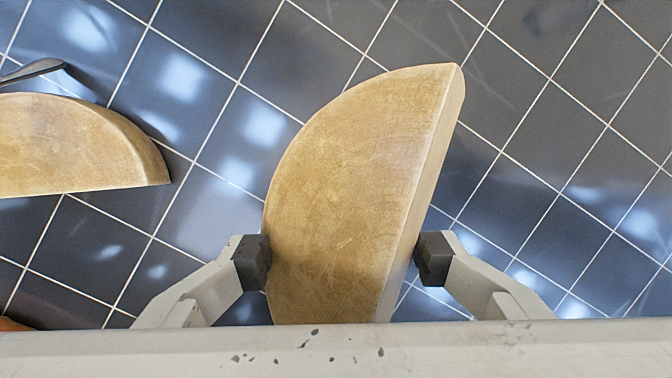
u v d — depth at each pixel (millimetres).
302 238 99
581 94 206
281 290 106
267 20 179
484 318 74
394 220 78
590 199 222
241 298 209
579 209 222
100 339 53
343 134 90
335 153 91
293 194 103
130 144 161
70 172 158
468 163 207
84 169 158
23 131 152
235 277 89
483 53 195
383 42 188
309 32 182
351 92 89
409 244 90
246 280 91
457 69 72
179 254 199
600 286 236
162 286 202
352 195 86
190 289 73
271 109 188
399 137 78
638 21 201
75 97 176
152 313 66
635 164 220
